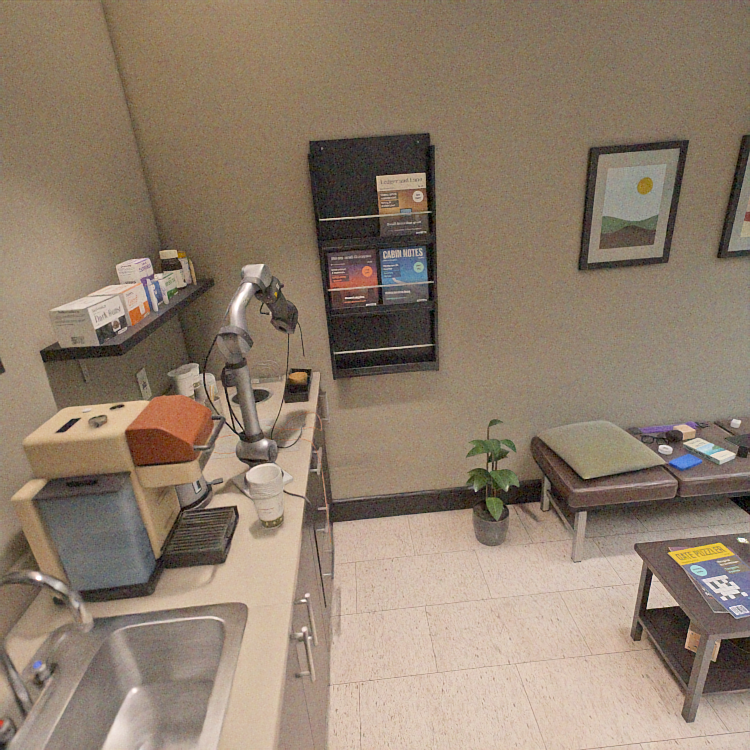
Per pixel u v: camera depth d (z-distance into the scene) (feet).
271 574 3.651
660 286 7.506
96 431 3.318
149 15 5.742
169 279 5.685
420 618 6.686
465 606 6.822
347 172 6.494
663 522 8.161
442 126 6.418
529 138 6.556
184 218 6.609
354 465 8.329
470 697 5.644
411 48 6.059
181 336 7.157
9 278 3.707
